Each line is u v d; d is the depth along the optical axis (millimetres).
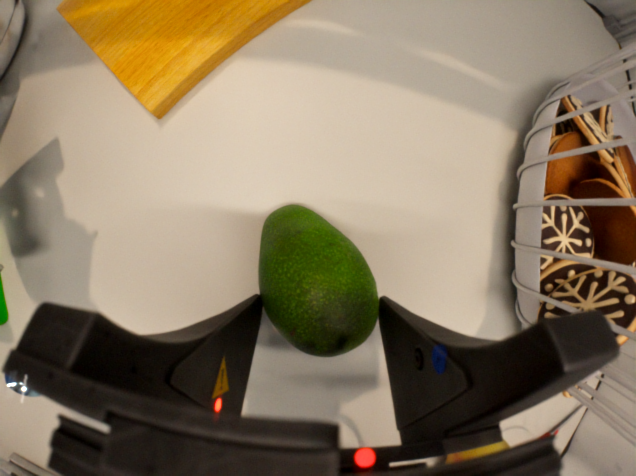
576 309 122
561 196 174
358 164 193
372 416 220
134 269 182
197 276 188
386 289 206
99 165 169
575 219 168
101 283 179
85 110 161
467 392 55
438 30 187
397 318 112
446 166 201
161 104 157
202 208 183
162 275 185
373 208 198
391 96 190
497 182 209
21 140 152
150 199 178
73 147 163
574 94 189
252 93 178
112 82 161
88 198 170
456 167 203
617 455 189
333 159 191
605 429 237
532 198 164
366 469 61
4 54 115
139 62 147
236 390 104
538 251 155
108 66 143
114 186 173
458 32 189
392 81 189
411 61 188
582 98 193
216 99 175
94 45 138
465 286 216
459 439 60
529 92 205
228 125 179
